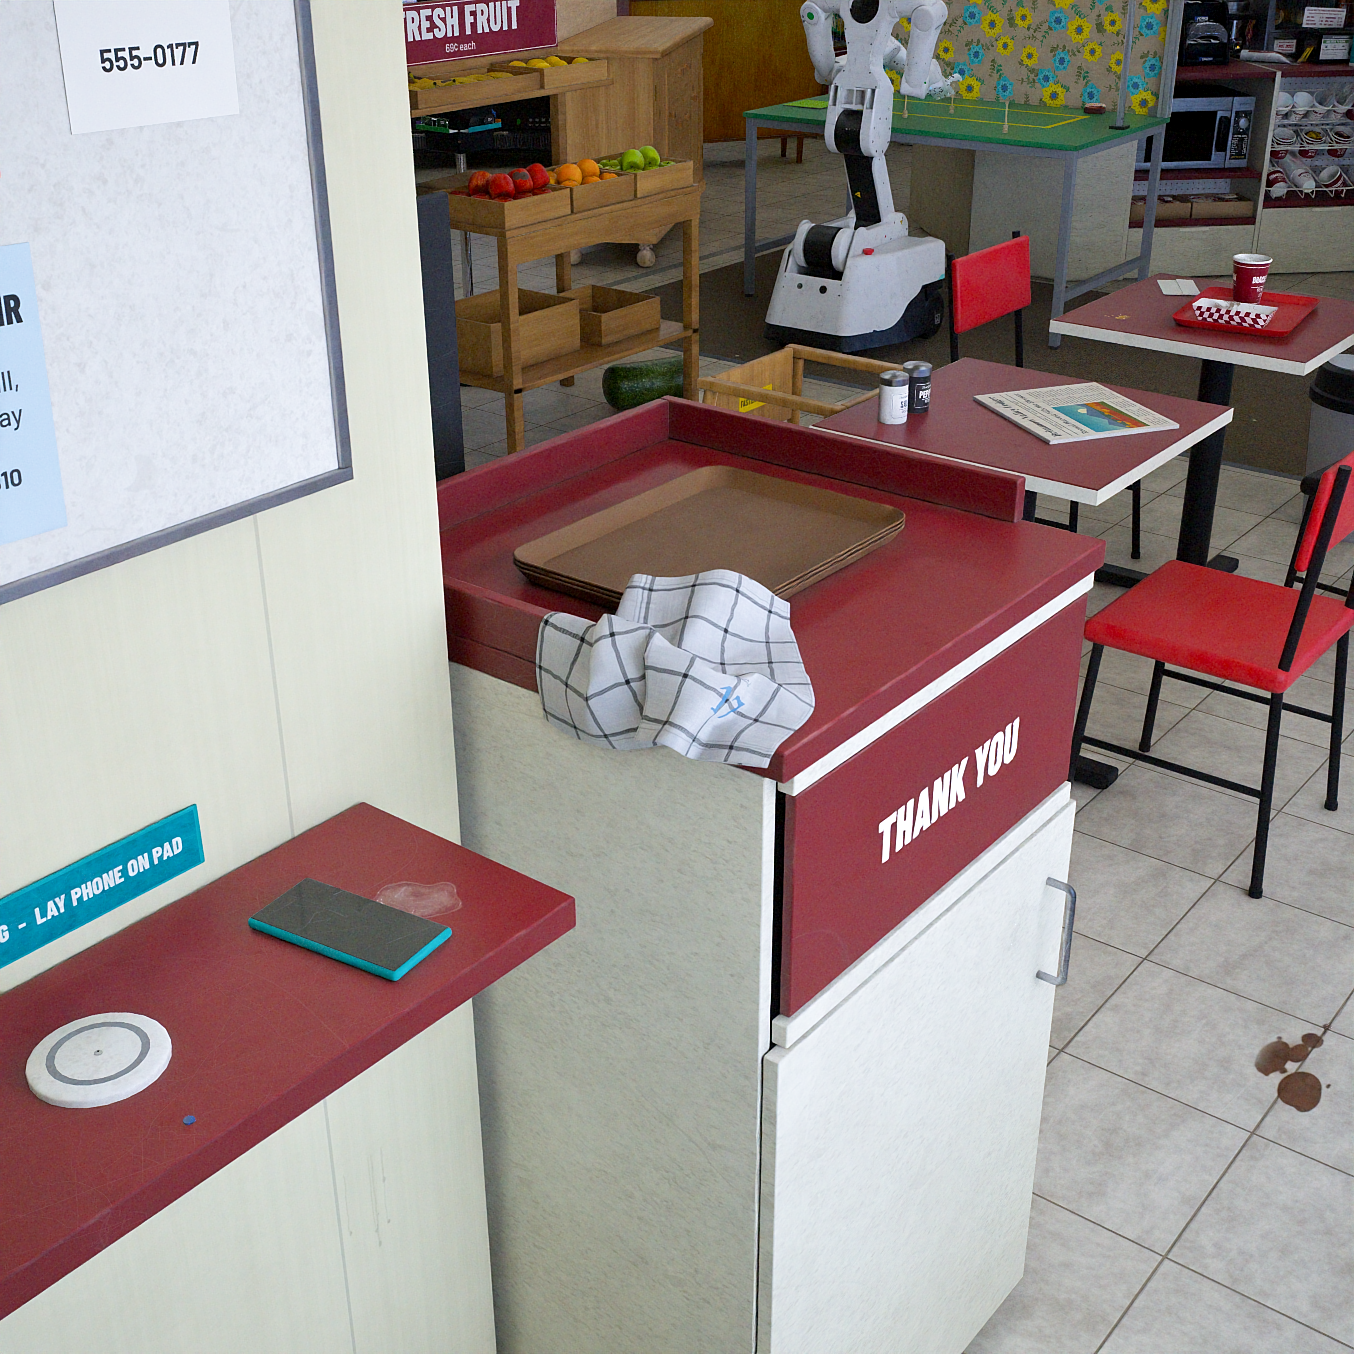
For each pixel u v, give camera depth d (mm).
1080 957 3000
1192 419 3325
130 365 1233
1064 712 1879
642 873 1573
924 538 1839
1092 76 6892
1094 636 3194
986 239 7641
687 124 8286
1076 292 6502
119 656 1310
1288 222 7501
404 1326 1840
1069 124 6598
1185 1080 2704
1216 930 3072
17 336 1156
